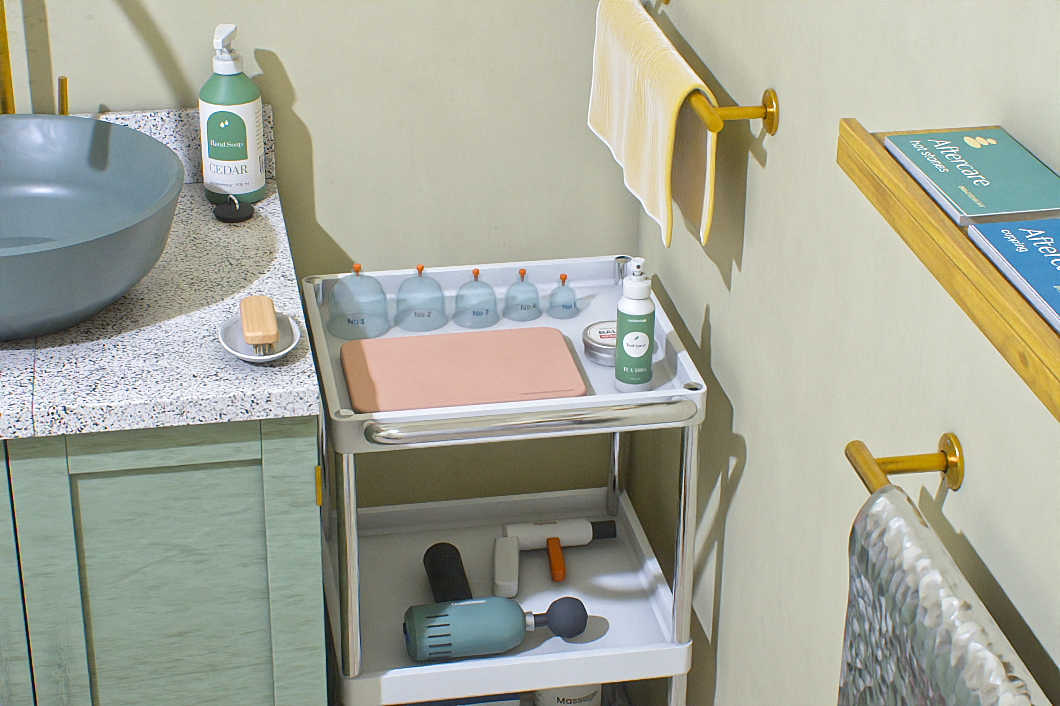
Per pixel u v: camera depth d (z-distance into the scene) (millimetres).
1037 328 1156
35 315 2021
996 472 1530
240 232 2335
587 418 2072
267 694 2192
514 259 2602
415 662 2341
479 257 2592
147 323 2127
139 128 2419
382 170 2516
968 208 1316
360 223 2542
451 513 2594
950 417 1612
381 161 2510
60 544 2057
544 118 2525
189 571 2107
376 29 2435
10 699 2126
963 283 1248
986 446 1545
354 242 2551
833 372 1888
